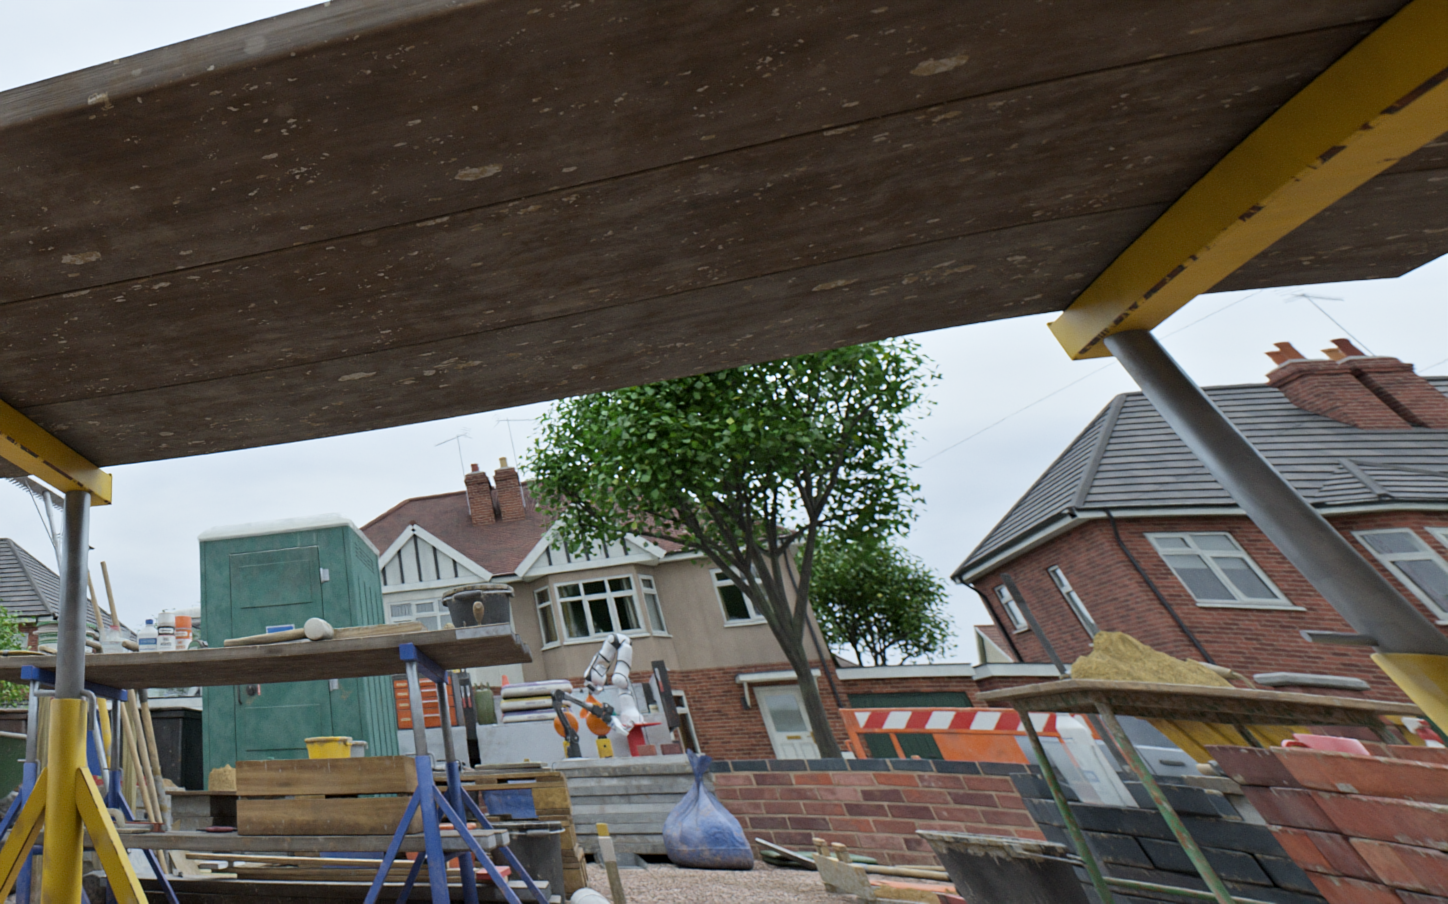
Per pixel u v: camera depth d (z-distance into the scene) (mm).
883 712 8082
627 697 7080
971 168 661
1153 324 786
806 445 12281
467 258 764
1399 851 1779
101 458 1161
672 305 836
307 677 3031
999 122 615
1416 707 2171
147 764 3875
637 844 5115
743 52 563
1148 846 2612
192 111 616
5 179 679
